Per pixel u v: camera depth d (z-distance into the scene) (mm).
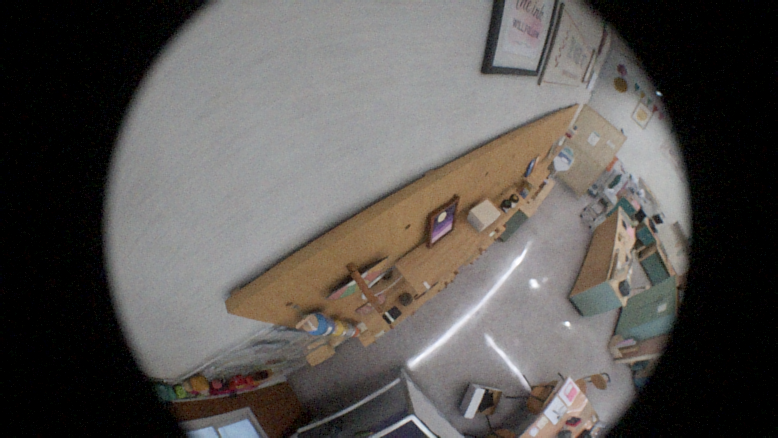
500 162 816
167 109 90
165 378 277
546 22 282
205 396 543
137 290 139
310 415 1533
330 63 205
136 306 138
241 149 212
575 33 369
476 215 851
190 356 371
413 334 2178
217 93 134
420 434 1055
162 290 201
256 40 118
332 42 180
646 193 2035
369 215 486
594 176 2753
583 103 2050
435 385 1822
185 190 174
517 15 242
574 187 3353
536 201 2275
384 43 220
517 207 1274
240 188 251
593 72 1144
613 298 1437
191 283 264
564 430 733
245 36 105
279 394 1413
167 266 197
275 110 209
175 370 324
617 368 1341
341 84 242
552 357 1824
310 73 200
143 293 155
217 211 240
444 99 395
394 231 613
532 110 766
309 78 205
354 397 1732
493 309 2304
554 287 2393
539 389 1333
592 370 1520
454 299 2404
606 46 864
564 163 2712
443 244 858
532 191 1690
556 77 611
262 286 381
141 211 118
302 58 176
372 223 494
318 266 472
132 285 125
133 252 119
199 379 429
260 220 322
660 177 1497
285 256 443
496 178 962
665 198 1487
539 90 648
